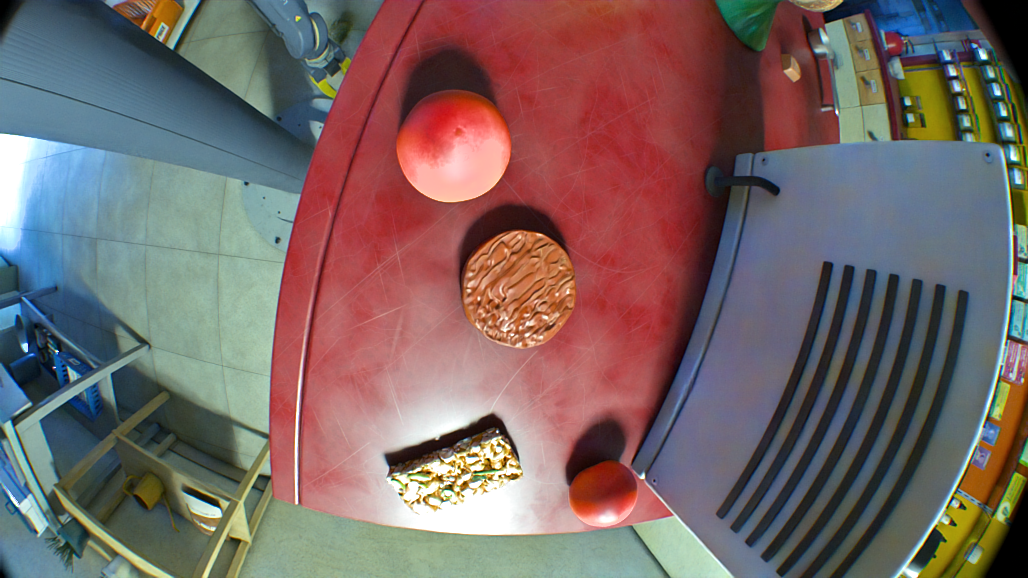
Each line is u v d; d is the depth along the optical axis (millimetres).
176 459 849
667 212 207
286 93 843
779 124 223
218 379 966
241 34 722
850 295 107
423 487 191
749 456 147
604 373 219
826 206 128
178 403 926
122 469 577
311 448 183
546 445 221
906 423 54
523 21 160
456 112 120
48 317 553
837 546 61
